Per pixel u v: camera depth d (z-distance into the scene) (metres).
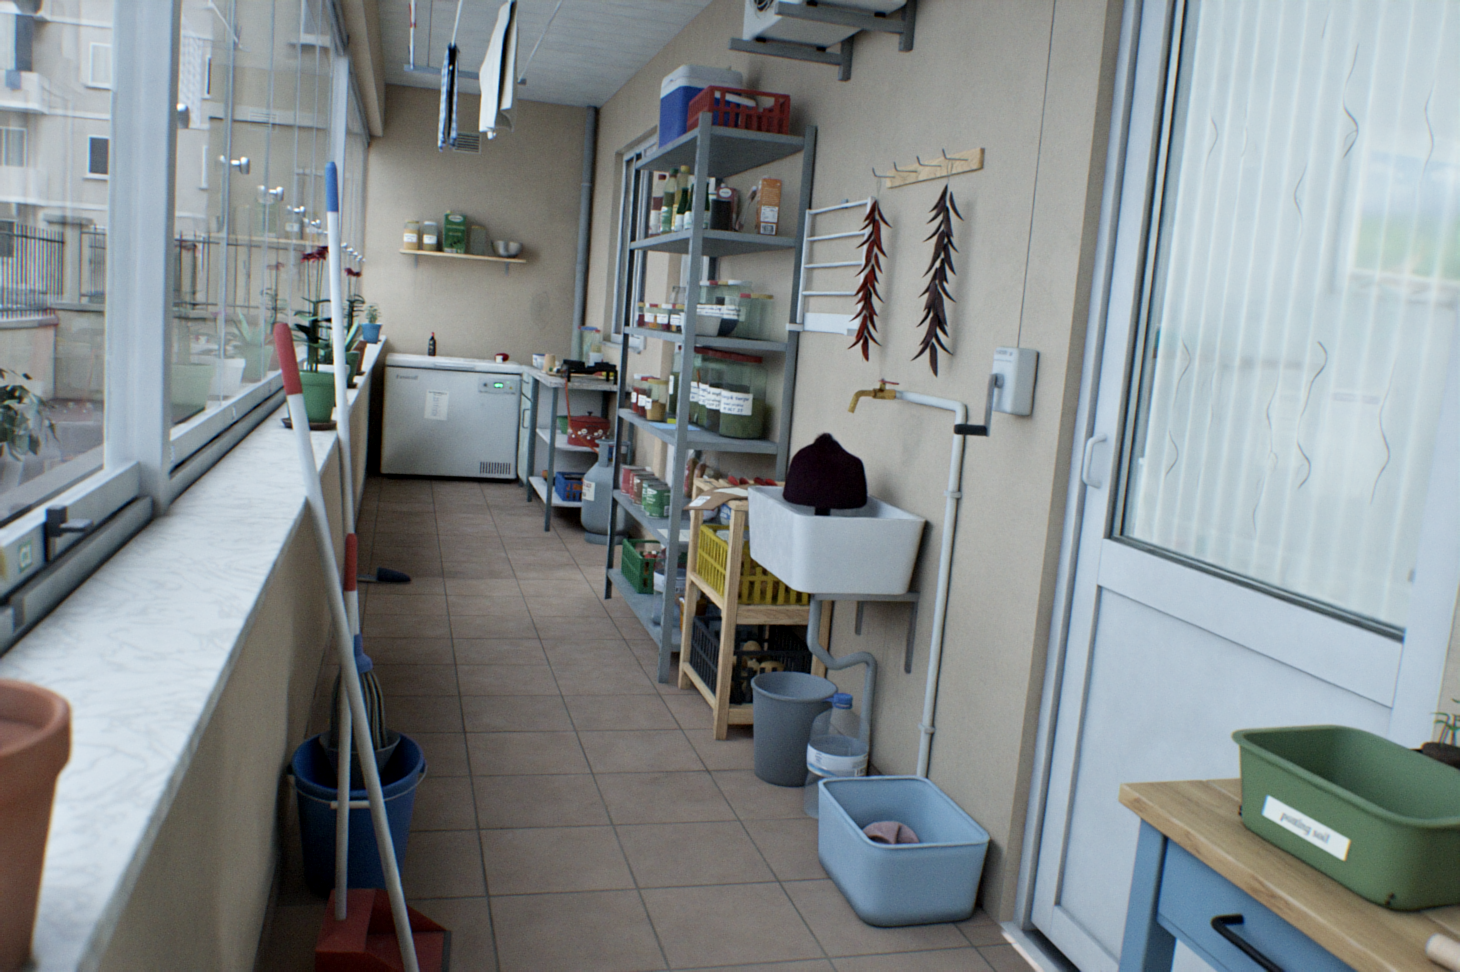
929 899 2.547
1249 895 1.191
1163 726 2.170
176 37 1.455
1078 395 2.438
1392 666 1.652
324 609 3.871
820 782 2.814
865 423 3.461
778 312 4.310
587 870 2.693
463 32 6.538
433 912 2.447
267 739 2.189
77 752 0.749
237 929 1.818
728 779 3.302
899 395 3.152
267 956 2.227
